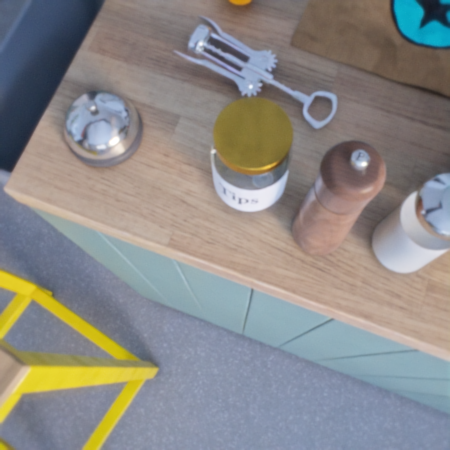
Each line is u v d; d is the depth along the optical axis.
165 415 1.289
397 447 1.262
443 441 1.265
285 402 1.296
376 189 0.338
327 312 0.489
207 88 0.546
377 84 0.546
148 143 0.527
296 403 1.295
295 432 1.274
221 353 1.333
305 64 0.554
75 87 0.548
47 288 1.389
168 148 0.525
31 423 1.285
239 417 1.286
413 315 0.471
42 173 0.518
